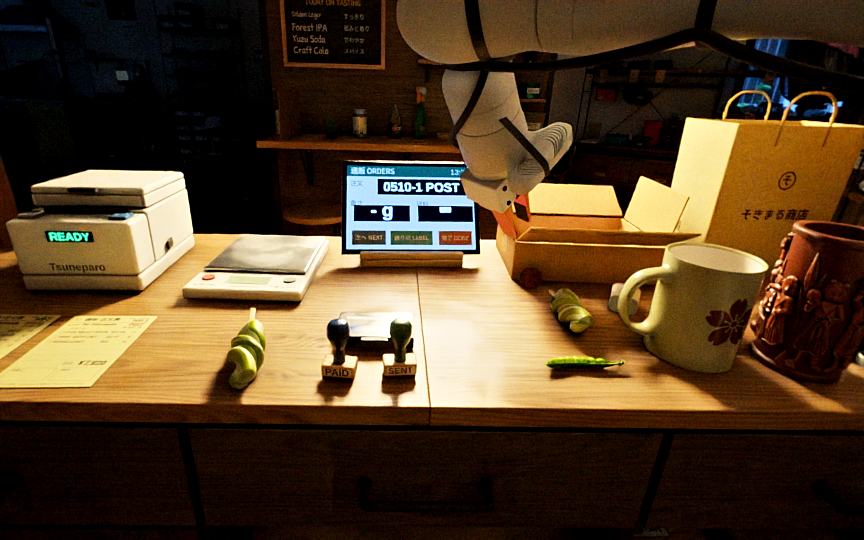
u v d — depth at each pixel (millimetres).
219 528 530
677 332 503
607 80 3668
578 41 303
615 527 504
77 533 495
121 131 5923
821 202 725
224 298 629
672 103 3484
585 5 283
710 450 463
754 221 728
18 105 5584
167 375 472
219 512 486
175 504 481
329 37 2002
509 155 460
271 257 722
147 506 481
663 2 255
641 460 467
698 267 472
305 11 1963
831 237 449
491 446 457
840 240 443
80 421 438
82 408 432
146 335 544
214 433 445
